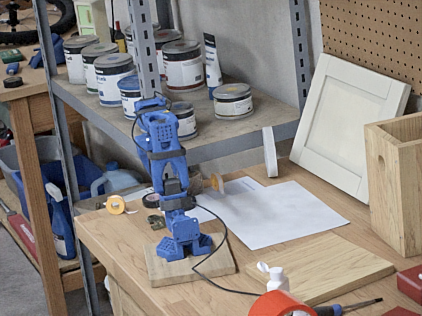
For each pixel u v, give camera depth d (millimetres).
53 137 4576
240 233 2196
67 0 4199
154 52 2425
